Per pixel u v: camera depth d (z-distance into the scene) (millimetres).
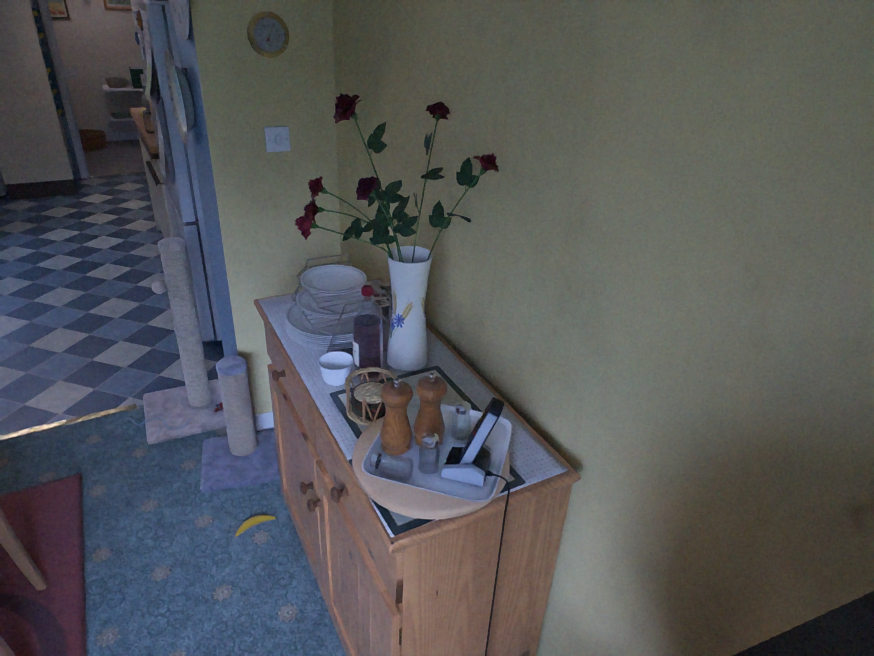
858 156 692
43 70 4720
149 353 3101
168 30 2452
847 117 694
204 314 3080
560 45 1080
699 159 876
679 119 893
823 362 776
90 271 3920
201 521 2155
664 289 982
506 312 1415
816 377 788
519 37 1175
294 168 2156
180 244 2331
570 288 1192
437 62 1463
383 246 1997
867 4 654
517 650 1479
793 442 835
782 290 805
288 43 1956
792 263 785
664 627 1148
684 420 1001
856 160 694
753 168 806
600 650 1353
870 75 665
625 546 1202
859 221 705
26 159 4928
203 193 2330
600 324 1136
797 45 726
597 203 1078
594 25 1001
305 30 1965
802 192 756
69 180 5189
